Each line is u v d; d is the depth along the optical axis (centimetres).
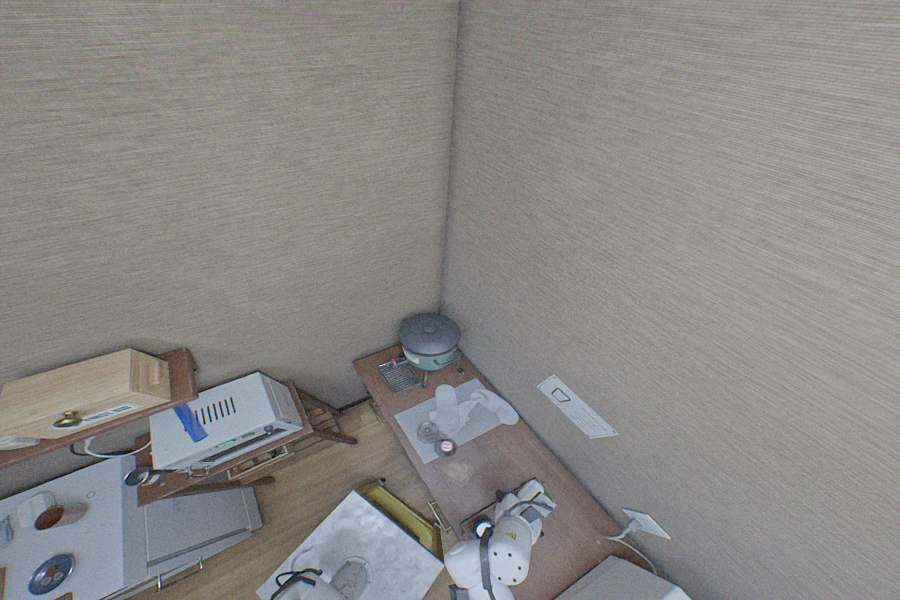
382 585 90.6
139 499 92.4
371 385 122.7
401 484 165.4
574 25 32.4
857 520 35.6
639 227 38.4
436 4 41.5
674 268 37.5
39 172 38.2
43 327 56.0
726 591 65.4
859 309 26.2
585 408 72.9
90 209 43.8
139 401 62.2
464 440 108.4
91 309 57.2
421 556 95.2
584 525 92.1
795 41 21.7
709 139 28.4
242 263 63.6
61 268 48.8
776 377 34.5
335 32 39.4
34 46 30.3
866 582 38.7
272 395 95.6
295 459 143.5
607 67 32.0
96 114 36.1
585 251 47.6
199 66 36.5
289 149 48.8
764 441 39.9
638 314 45.6
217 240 56.7
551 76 37.3
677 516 65.5
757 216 28.5
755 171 27.0
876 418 29.2
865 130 21.3
